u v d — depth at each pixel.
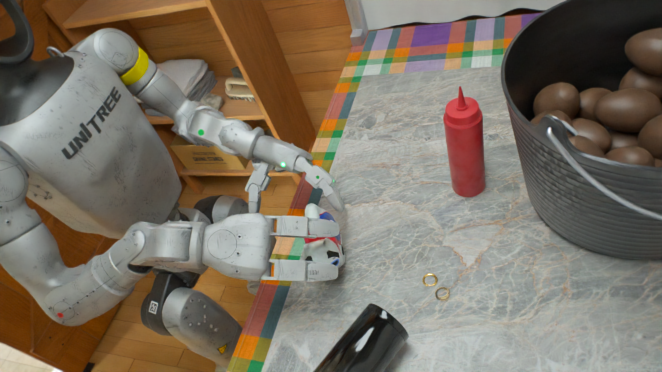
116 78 0.700
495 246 0.655
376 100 0.945
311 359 0.622
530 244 0.642
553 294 0.588
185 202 2.099
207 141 0.698
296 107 1.763
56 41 1.523
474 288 0.623
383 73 1.001
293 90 1.736
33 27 1.435
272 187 2.002
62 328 1.542
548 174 0.529
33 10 1.435
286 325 0.666
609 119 0.599
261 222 0.574
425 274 0.657
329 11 1.476
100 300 0.596
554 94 0.606
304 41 1.594
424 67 0.974
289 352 0.638
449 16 1.049
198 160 1.911
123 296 0.608
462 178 0.689
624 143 0.611
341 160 0.858
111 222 0.704
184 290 0.875
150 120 1.749
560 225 0.603
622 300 0.560
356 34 1.086
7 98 0.592
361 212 0.764
